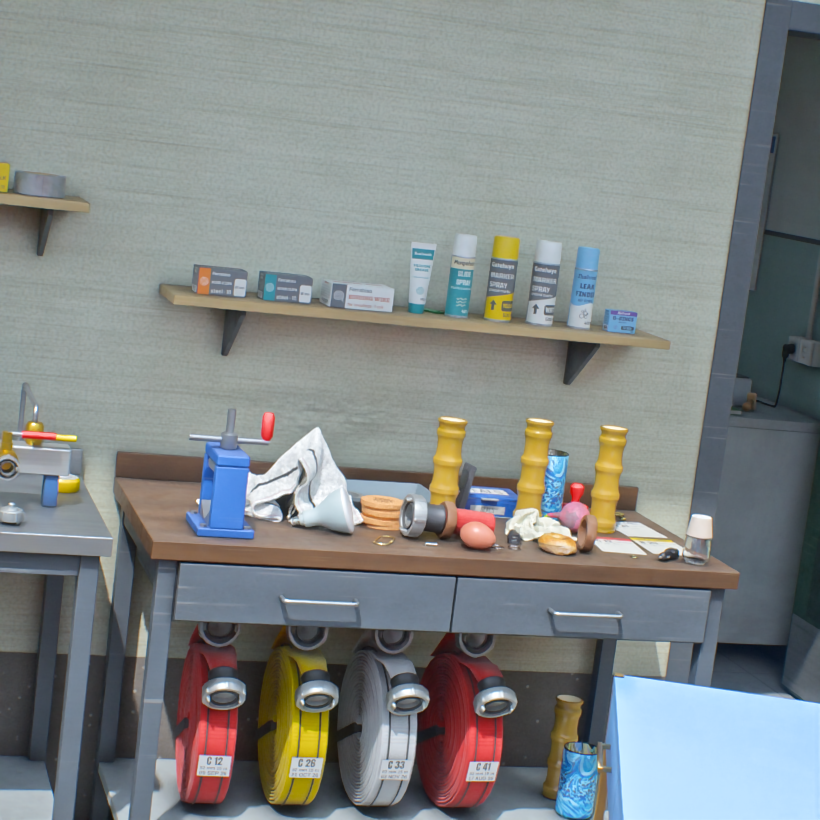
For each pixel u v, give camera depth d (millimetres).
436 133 4537
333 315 4319
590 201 4674
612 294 4734
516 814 4508
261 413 4541
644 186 4706
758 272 7291
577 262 4561
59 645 4506
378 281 4563
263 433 4024
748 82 4733
